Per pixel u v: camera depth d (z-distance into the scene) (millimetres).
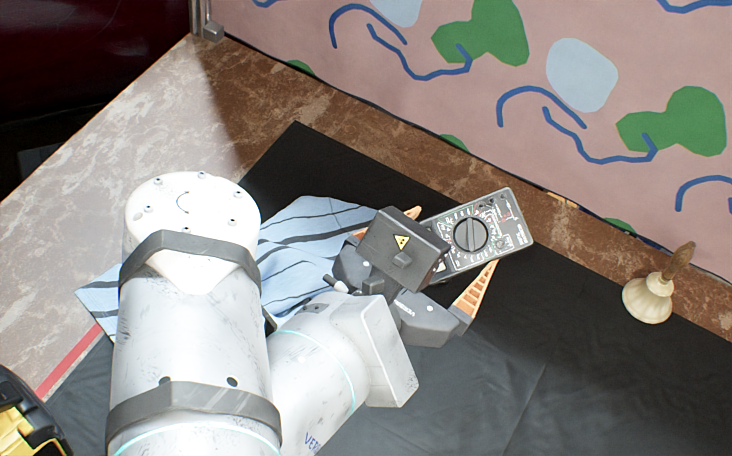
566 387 1123
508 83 1210
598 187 1273
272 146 1313
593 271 1249
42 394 1015
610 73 1107
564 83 1157
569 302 1209
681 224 1240
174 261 522
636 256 1280
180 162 1270
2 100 1683
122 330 507
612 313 1207
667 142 1138
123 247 568
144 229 538
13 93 1676
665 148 1147
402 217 693
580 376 1136
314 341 647
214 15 1441
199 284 516
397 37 1259
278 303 1099
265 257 1114
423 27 1216
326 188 1276
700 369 1168
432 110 1338
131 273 534
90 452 979
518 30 1131
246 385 471
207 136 1309
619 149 1197
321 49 1363
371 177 1302
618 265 1264
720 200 1164
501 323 1172
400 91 1339
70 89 1742
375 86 1365
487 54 1193
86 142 1269
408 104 1352
